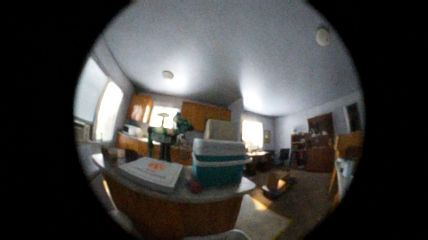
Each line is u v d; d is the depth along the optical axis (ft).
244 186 1.308
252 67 4.067
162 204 0.838
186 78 5.471
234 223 1.142
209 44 2.905
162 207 0.805
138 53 2.373
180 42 2.628
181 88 6.785
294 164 7.008
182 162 5.584
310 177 3.382
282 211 1.600
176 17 1.295
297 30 0.997
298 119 8.555
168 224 0.619
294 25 0.865
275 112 10.328
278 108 8.919
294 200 1.967
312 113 6.423
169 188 0.832
